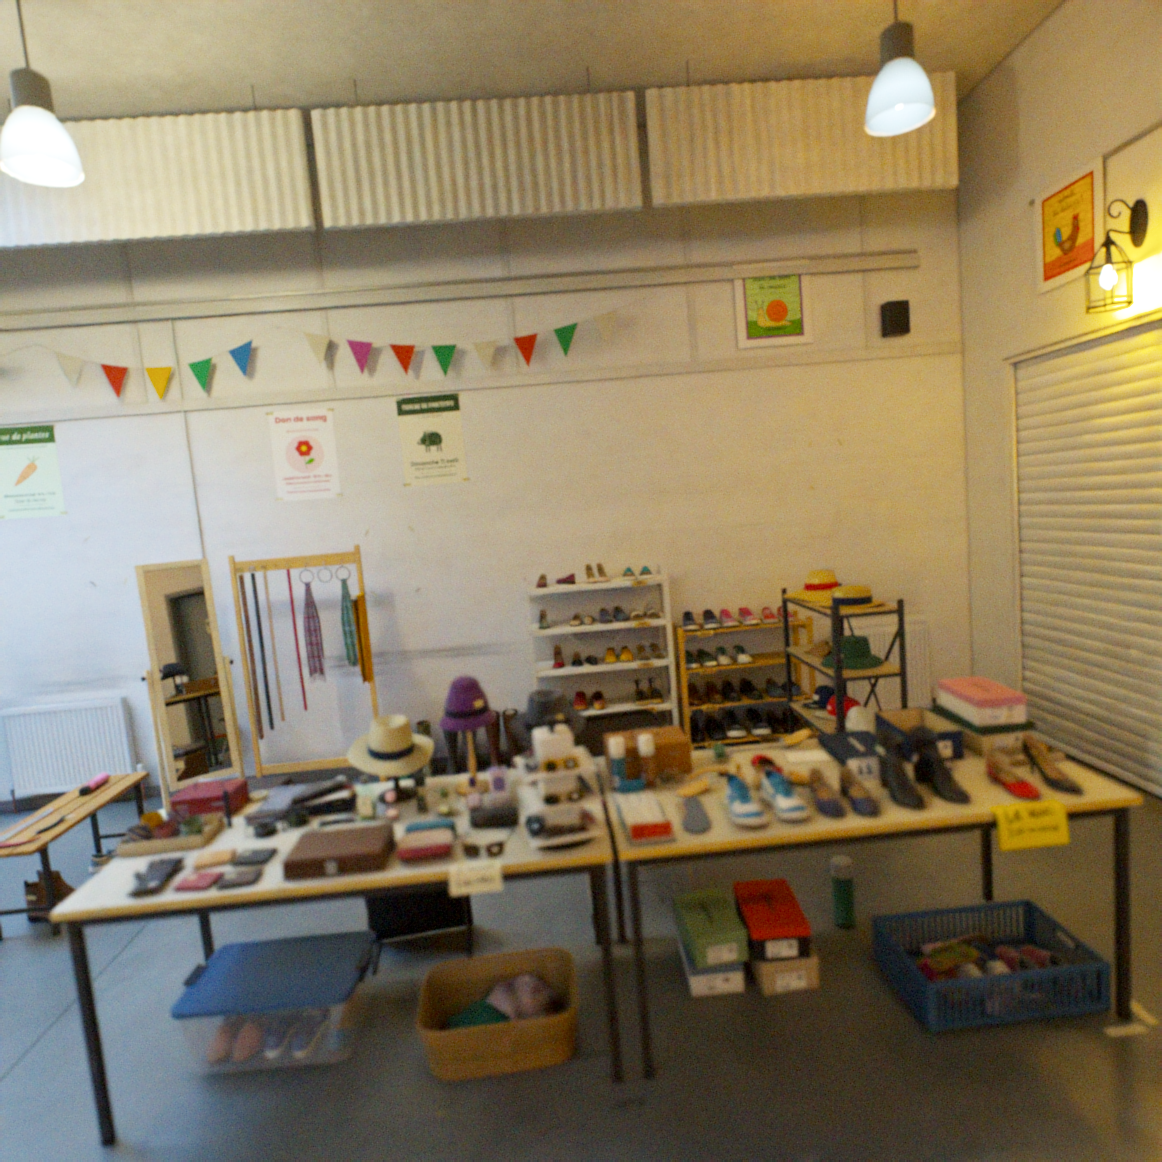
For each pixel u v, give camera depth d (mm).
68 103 4168
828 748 2870
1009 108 4512
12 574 4992
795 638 5258
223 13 3551
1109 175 3805
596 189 4265
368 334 4977
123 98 4164
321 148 4160
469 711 2682
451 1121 2200
